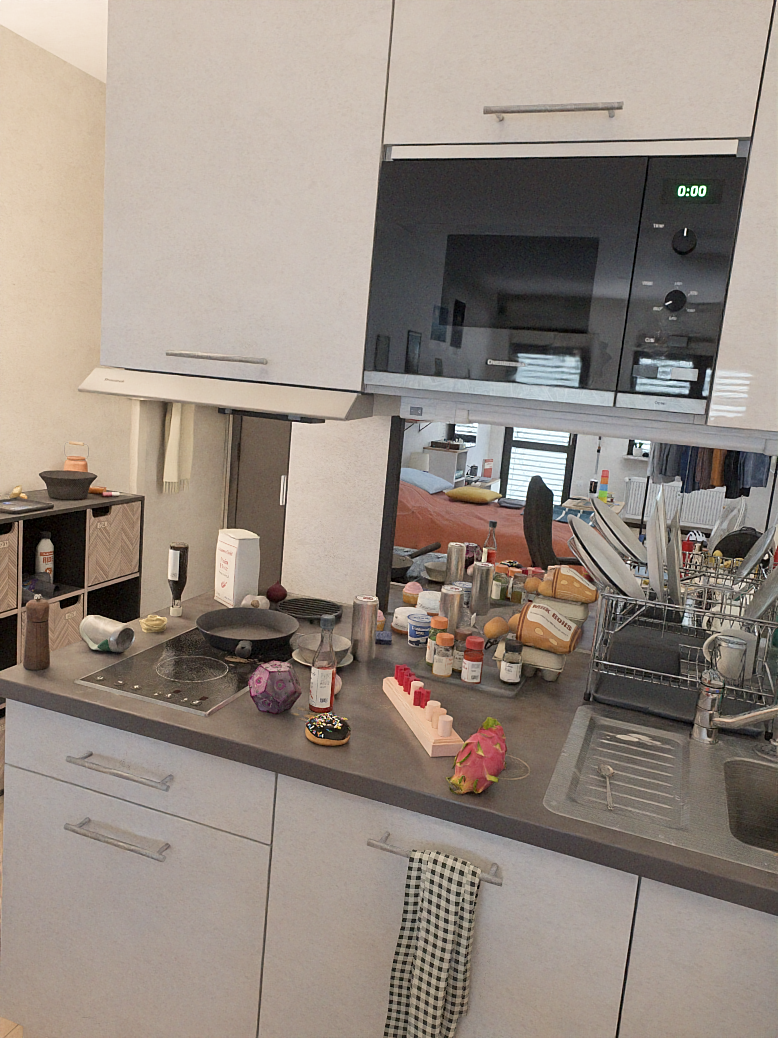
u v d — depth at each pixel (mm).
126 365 1667
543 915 1236
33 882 1611
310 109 1457
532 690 1729
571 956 1229
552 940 1236
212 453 4326
